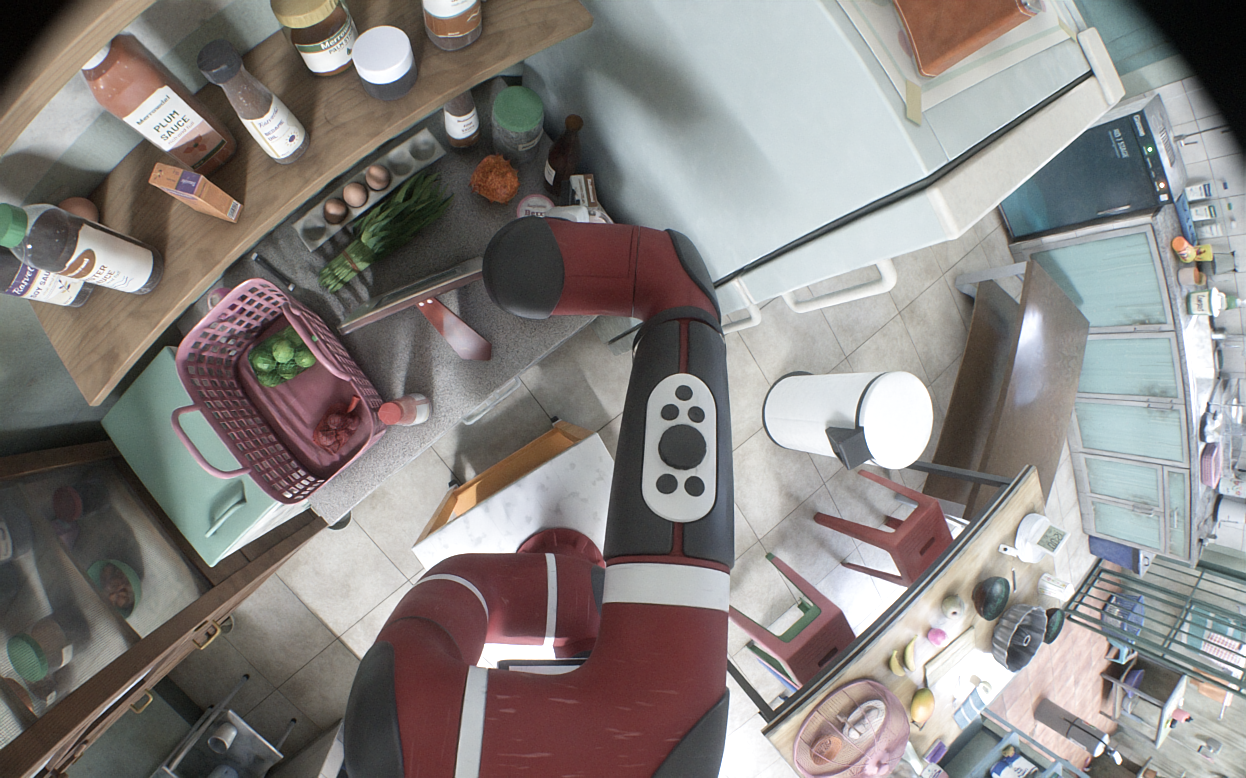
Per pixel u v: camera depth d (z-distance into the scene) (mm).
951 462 1903
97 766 1010
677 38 400
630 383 356
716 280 722
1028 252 1859
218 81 250
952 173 311
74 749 537
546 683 265
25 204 277
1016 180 324
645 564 286
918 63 275
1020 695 2732
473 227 780
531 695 250
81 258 271
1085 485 2332
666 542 283
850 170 367
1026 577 1361
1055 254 1729
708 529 290
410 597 429
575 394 1667
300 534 1208
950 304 1938
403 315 786
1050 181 1528
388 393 806
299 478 745
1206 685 2077
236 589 842
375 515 1601
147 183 360
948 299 1931
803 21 283
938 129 299
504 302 395
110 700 478
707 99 442
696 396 316
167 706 1427
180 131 297
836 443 1310
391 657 264
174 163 364
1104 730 3470
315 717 1688
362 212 714
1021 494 1272
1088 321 1634
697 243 688
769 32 316
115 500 666
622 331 1332
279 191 402
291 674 1635
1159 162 1030
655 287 369
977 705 1423
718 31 355
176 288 395
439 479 1625
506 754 220
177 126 290
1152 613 2652
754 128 424
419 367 809
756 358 1781
